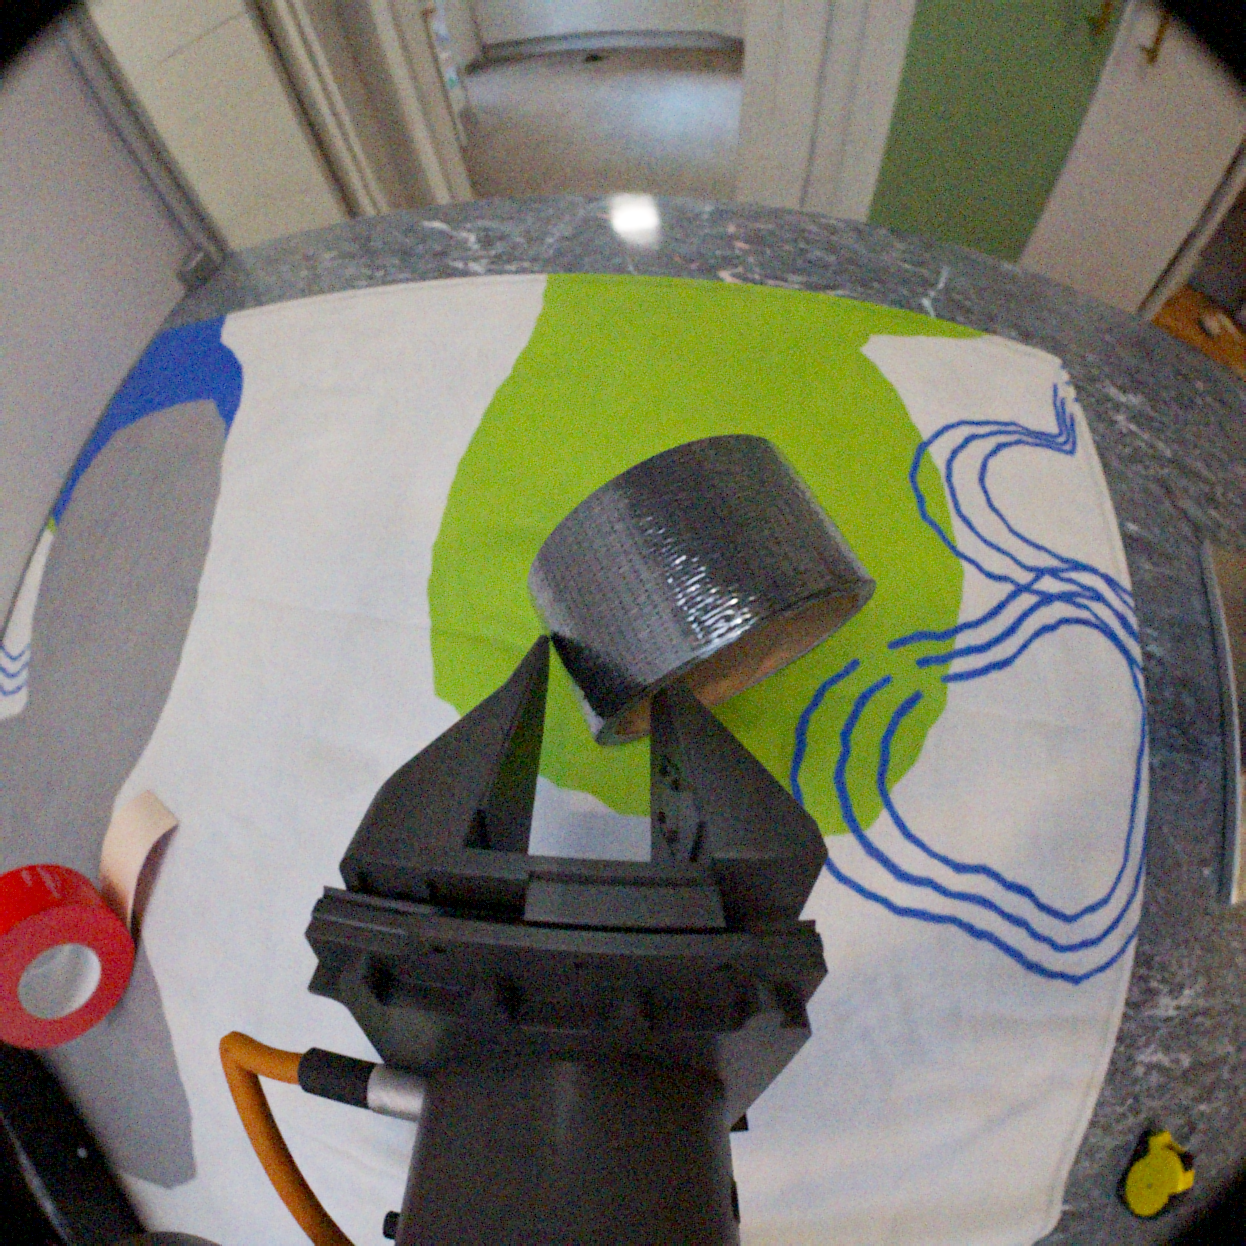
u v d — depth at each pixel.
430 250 0.322
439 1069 0.070
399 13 0.583
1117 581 0.201
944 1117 0.136
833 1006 0.160
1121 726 0.179
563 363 0.265
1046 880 0.164
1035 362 0.249
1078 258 0.592
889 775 0.186
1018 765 0.181
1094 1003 0.141
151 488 0.274
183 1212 0.121
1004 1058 0.141
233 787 0.205
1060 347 0.255
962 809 0.179
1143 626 0.193
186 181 0.288
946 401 0.241
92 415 0.311
